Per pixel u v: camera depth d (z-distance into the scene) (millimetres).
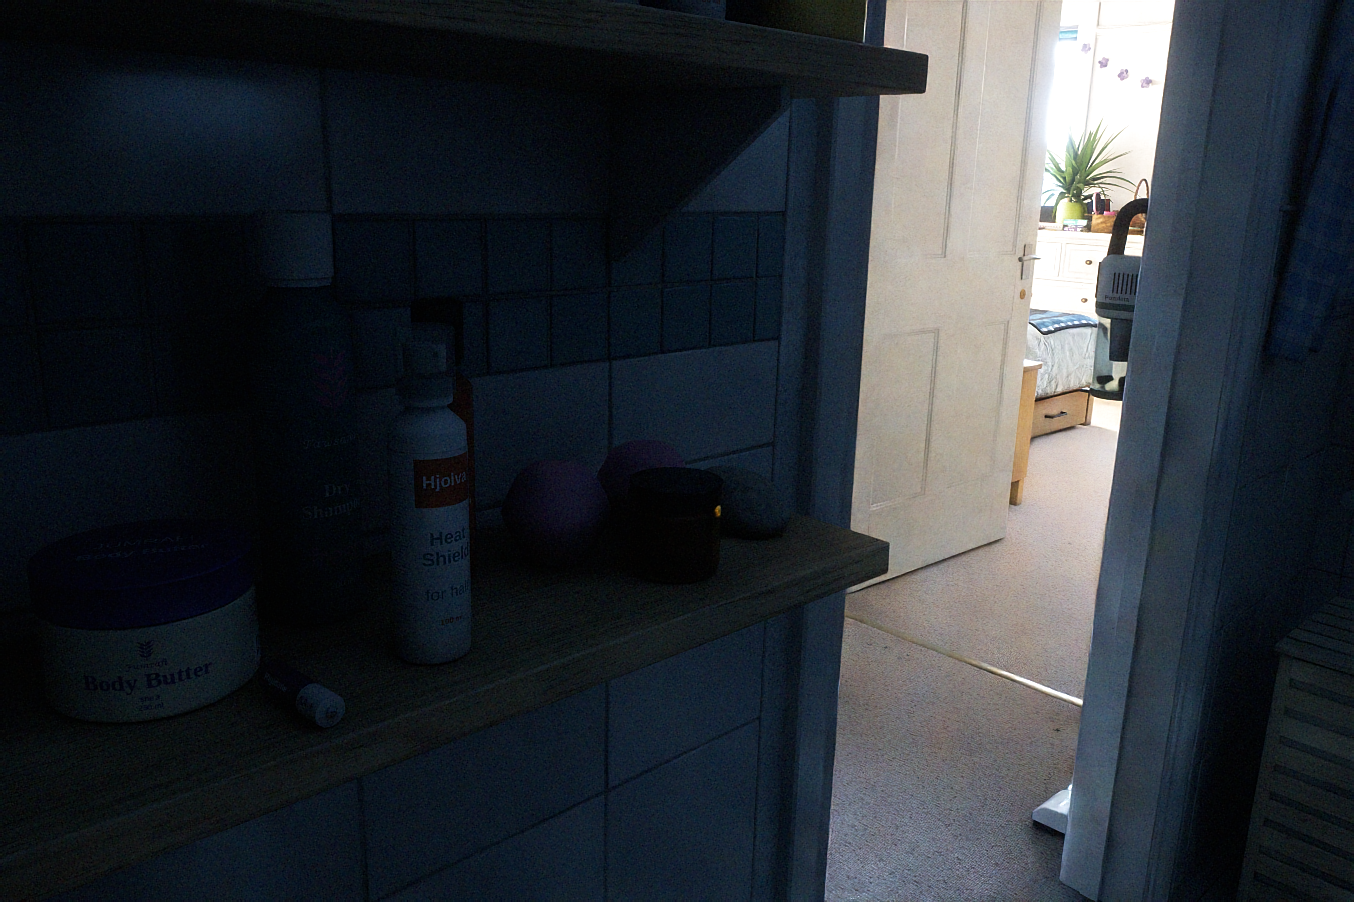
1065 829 2048
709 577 623
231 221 551
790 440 916
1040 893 1903
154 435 545
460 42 436
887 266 3041
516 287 680
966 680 2713
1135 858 1821
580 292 719
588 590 598
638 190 695
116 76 501
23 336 496
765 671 939
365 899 695
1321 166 1595
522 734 759
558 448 730
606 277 732
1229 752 1986
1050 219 6933
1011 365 3592
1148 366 1679
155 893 593
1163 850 1813
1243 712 1997
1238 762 2040
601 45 458
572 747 796
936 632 2997
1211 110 1551
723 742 922
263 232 500
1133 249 6219
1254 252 1563
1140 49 6559
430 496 481
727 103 627
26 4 361
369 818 683
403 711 459
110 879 574
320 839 660
